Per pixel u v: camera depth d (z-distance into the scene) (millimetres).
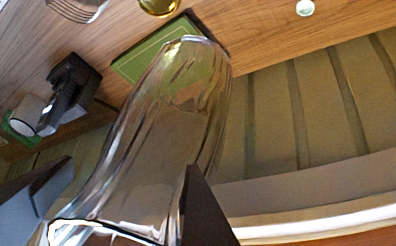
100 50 471
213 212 66
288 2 351
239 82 517
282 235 343
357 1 322
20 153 987
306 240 339
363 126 318
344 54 402
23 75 551
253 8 369
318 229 307
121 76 499
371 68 355
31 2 381
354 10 336
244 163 406
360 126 328
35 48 475
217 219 63
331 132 345
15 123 601
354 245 295
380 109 314
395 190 231
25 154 983
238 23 396
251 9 371
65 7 392
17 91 608
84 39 450
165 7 366
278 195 334
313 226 294
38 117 608
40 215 74
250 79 514
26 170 999
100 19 412
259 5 364
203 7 379
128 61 464
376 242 277
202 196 75
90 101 485
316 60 433
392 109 301
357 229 289
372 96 332
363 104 335
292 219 289
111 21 414
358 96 347
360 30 362
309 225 290
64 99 457
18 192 65
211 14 388
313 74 420
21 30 435
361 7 328
